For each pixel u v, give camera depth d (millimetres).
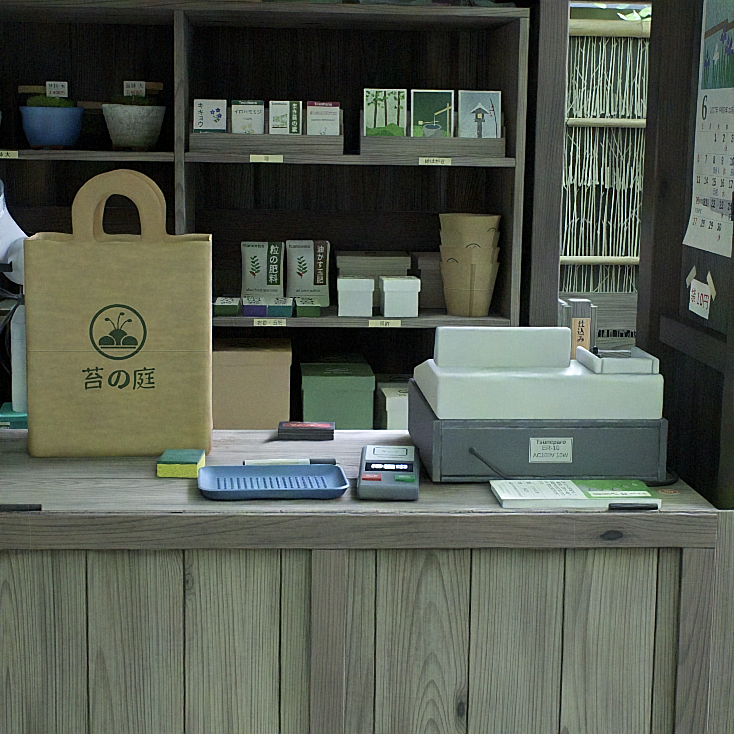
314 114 3255
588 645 1830
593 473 1939
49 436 2058
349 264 3482
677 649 1830
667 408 2278
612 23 5431
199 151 3228
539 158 3224
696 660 1831
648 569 1822
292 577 1793
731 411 1839
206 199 3674
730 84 2001
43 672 1786
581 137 5533
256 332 3739
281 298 3413
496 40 3518
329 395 3332
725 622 1839
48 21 3517
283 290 3731
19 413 2648
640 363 1935
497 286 3481
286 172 3682
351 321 3271
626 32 5440
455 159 3227
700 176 2139
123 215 3640
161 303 2045
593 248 5599
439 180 3712
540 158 3224
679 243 2236
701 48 2138
